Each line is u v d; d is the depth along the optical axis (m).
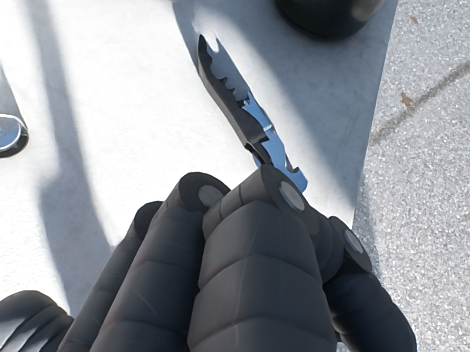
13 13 0.182
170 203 0.058
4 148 0.146
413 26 1.361
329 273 0.051
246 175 0.176
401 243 1.005
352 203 0.184
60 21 0.187
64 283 0.141
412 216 1.046
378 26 0.237
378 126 1.148
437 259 1.009
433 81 1.275
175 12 0.205
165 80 0.187
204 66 0.182
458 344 0.930
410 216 1.045
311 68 0.211
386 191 1.060
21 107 0.165
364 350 0.051
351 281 0.053
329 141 0.194
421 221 1.046
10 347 0.081
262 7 0.221
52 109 0.168
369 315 0.051
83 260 0.146
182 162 0.171
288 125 0.192
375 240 0.992
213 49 0.201
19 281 0.139
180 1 0.209
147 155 0.169
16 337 0.082
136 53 0.189
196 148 0.176
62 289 0.140
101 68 0.181
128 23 0.195
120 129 0.171
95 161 0.162
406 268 0.979
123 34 0.192
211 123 0.183
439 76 1.290
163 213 0.055
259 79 0.200
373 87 0.216
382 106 1.183
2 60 0.172
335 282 0.054
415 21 1.370
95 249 0.148
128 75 0.183
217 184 0.065
